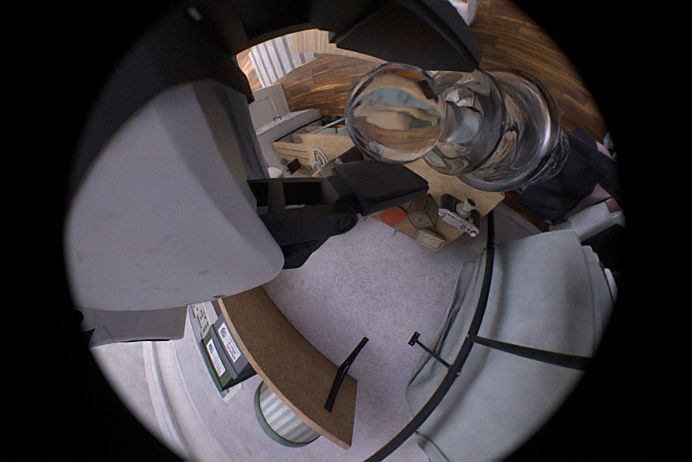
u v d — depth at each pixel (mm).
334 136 397
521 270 176
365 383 297
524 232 434
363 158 397
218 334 214
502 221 525
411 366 306
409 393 196
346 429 95
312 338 425
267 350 239
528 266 156
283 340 327
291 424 93
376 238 631
